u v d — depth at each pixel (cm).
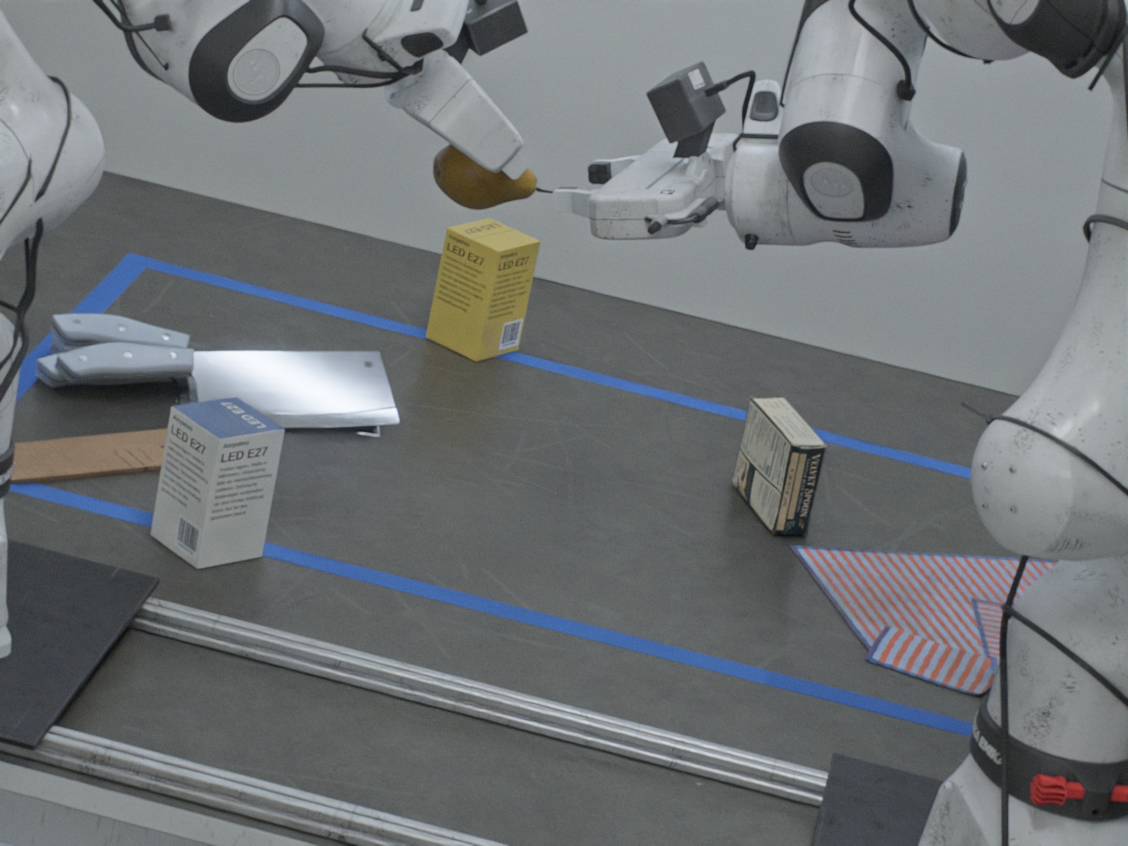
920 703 260.7
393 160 333.7
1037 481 207.1
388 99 260.6
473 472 285.9
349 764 233.4
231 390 286.5
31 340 294.0
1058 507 207.0
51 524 260.0
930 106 321.7
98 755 224.1
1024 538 209.1
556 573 269.9
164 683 239.2
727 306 332.8
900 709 258.9
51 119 225.3
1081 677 216.6
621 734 241.9
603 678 253.8
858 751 250.8
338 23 251.7
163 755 225.2
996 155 322.3
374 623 254.9
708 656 261.0
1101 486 207.5
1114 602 218.1
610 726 242.2
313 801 223.7
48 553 249.2
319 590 258.4
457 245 308.8
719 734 248.9
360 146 333.8
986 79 319.8
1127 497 208.6
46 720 225.3
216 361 287.8
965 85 320.4
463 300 309.6
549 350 316.8
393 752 236.3
